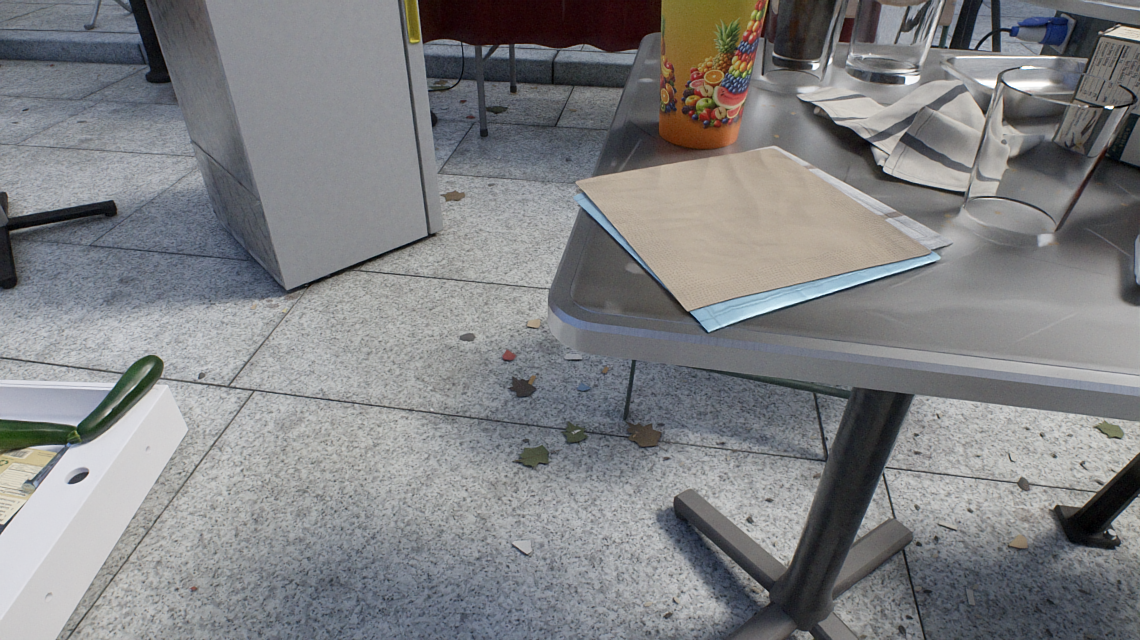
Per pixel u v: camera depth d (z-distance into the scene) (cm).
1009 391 33.2
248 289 167.8
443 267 175.7
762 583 98.3
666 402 136.1
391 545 109.7
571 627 98.7
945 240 42.5
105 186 214.4
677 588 103.7
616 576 105.3
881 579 104.6
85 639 96.7
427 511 115.1
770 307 36.6
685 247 41.2
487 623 99.2
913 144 50.5
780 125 58.2
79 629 97.9
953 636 97.2
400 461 123.9
